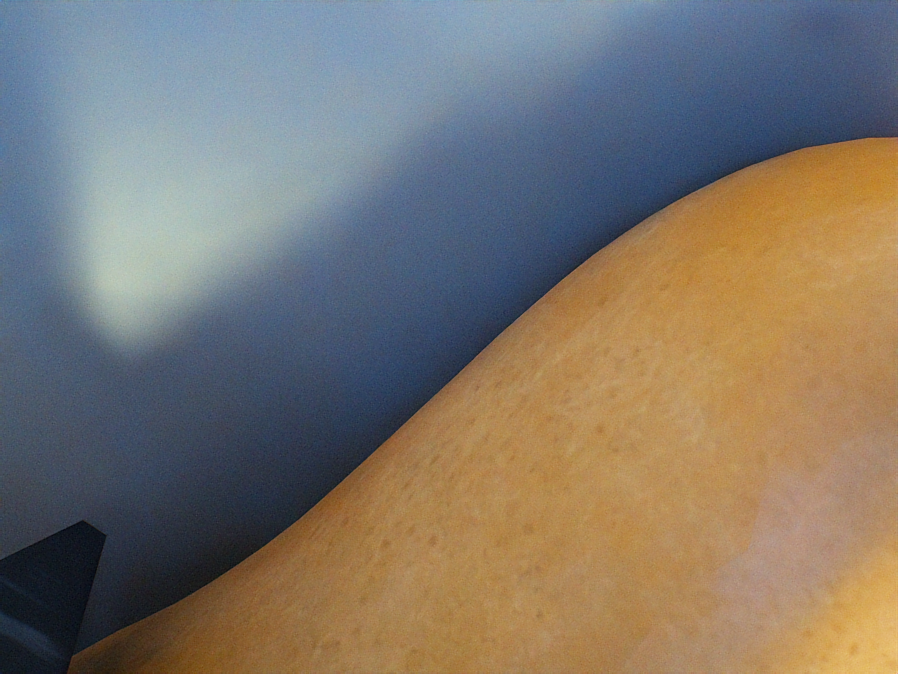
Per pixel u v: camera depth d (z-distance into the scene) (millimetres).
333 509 101
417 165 103
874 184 91
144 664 103
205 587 108
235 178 102
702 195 96
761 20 98
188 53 96
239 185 103
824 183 92
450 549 92
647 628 86
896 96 103
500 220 106
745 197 93
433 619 91
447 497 94
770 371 86
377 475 100
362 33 96
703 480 86
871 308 86
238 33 96
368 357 113
